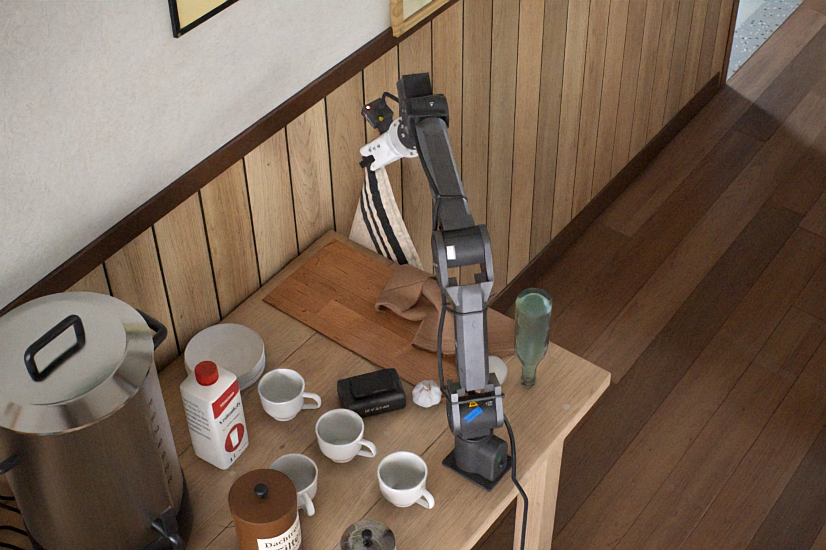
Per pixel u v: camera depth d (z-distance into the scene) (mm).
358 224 2438
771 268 3568
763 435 3117
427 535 1969
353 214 2571
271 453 2094
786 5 4642
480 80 2778
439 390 2149
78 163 1839
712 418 3162
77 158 1833
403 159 2644
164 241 2093
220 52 2002
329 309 2337
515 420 2139
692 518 2937
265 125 2177
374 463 2076
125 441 1689
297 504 1976
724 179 3867
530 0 2811
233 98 2082
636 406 3196
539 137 3169
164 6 1847
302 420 2146
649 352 3333
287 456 2008
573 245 3649
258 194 2262
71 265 1912
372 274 2405
